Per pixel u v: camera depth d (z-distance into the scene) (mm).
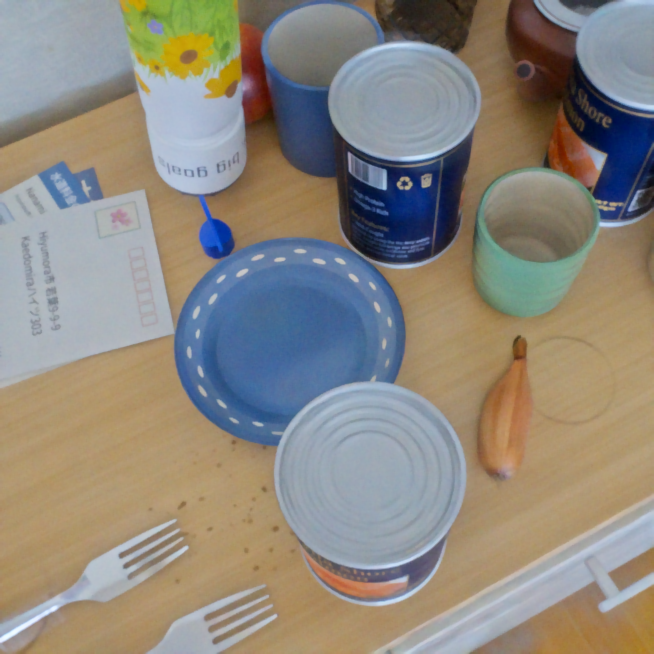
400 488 363
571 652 1216
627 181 509
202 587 459
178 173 526
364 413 379
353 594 430
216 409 488
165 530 475
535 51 556
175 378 518
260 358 514
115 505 483
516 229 527
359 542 352
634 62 467
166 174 535
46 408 513
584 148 501
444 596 451
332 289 533
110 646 448
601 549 549
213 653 441
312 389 503
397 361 494
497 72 619
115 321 535
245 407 496
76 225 571
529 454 485
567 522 466
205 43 429
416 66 473
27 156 604
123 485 488
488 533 465
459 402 501
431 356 516
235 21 441
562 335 518
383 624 446
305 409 377
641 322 520
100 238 565
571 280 477
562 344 515
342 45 561
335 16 540
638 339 515
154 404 510
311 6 532
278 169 587
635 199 527
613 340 515
